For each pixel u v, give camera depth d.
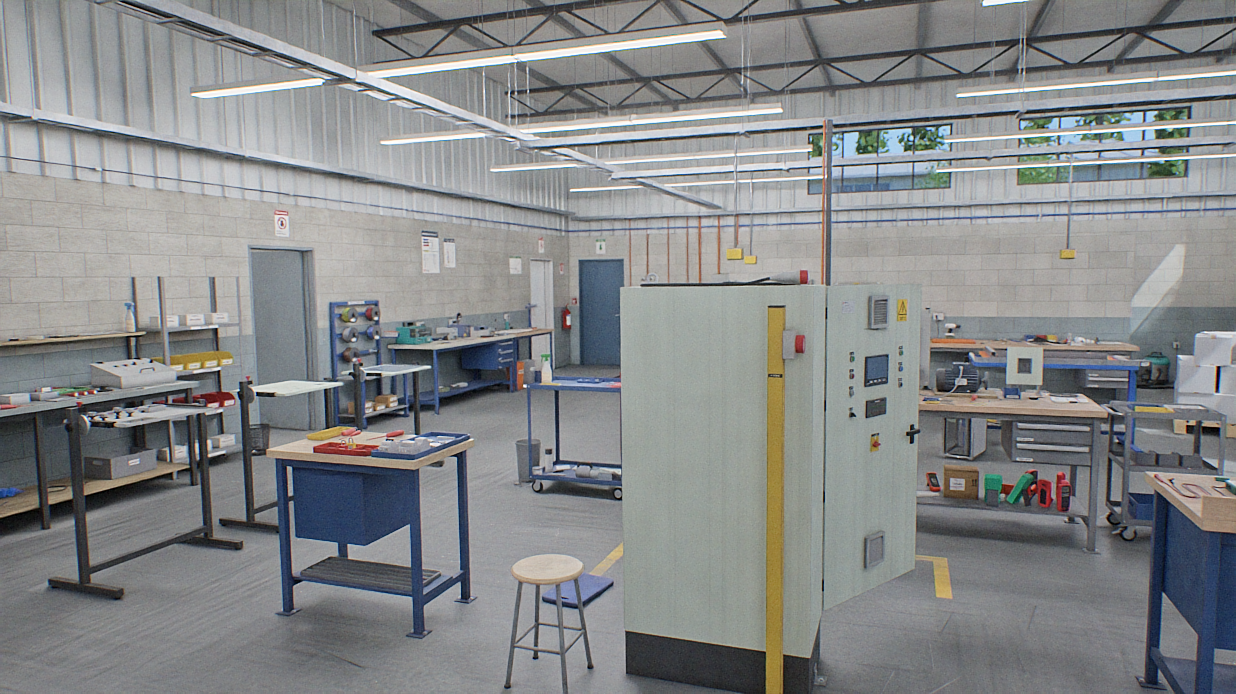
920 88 13.386
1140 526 5.416
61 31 6.331
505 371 13.471
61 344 6.382
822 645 3.719
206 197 7.669
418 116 10.940
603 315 15.839
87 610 4.212
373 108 10.022
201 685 3.413
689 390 3.255
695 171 8.760
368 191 9.930
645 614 3.413
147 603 4.296
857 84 11.335
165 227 7.253
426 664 3.577
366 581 4.023
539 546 5.145
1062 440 4.915
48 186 6.260
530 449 6.390
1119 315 9.613
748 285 3.311
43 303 6.242
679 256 15.084
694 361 3.237
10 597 4.399
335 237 9.407
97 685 3.422
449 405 11.010
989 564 4.736
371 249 10.042
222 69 7.716
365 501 4.011
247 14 8.095
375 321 10.147
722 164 14.646
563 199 15.510
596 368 15.379
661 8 9.556
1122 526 5.420
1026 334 9.979
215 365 7.469
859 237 13.936
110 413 4.791
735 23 8.440
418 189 10.799
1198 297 12.300
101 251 6.682
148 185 7.082
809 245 10.792
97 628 3.990
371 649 3.729
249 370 8.216
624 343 3.334
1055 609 4.090
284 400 9.346
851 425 3.670
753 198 14.508
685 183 13.143
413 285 10.912
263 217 8.351
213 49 7.710
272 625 4.003
